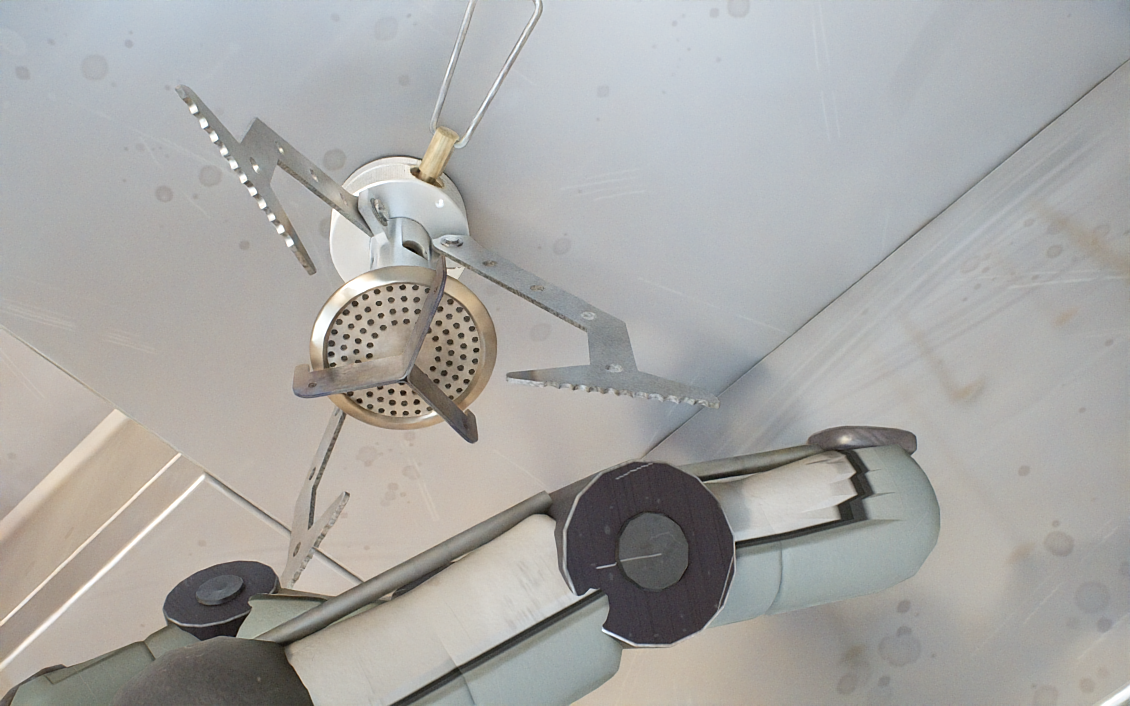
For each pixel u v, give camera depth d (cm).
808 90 32.1
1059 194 31.1
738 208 33.5
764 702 27.4
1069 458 25.6
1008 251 31.1
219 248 32.4
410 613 10.3
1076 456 25.5
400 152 31.6
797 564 11.1
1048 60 32.4
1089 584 23.4
